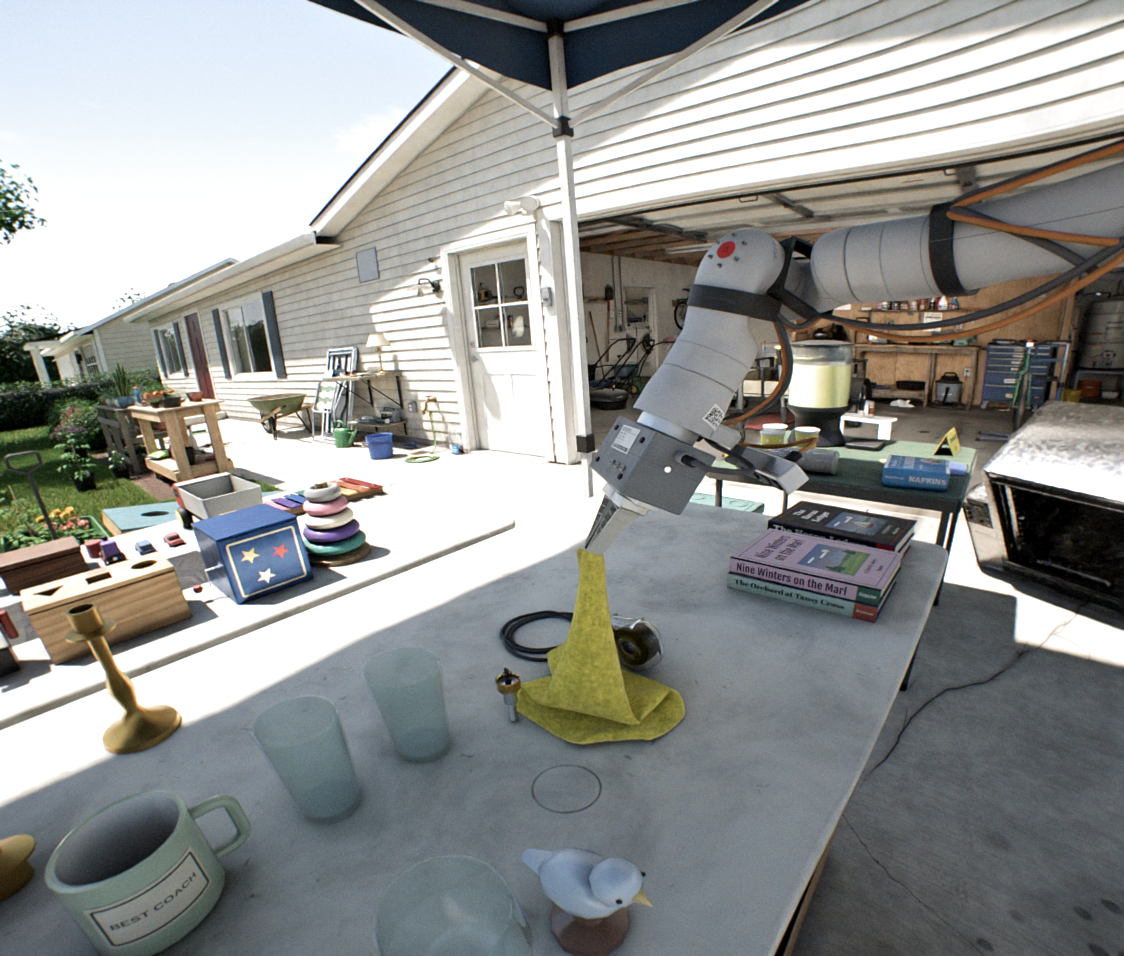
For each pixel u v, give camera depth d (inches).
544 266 153.64
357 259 209.89
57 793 18.40
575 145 133.79
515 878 15.02
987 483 71.36
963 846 38.49
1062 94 74.81
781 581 30.85
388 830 16.94
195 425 346.06
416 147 165.52
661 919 13.45
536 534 44.14
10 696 24.38
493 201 157.43
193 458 164.67
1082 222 10.18
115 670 20.70
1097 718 50.06
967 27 78.97
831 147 97.54
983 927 32.89
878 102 89.86
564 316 159.39
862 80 90.15
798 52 94.51
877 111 90.37
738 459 19.68
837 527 35.99
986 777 44.67
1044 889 34.89
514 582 35.84
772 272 16.61
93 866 13.60
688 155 116.47
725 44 102.25
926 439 184.42
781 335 18.12
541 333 162.68
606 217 144.02
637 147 123.46
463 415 197.85
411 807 17.95
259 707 23.68
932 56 82.52
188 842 13.52
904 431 199.49
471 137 154.38
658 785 18.46
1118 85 71.51
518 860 15.66
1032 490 64.75
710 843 15.79
